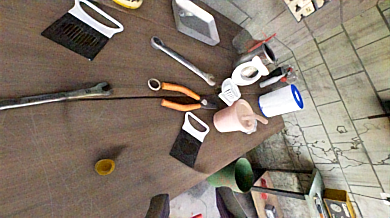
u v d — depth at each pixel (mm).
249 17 731
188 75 364
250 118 301
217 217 1259
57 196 160
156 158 246
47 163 163
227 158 366
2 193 138
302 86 1299
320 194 1094
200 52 430
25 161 153
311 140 1288
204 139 333
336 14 922
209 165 319
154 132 258
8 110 156
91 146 193
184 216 1070
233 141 404
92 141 196
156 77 297
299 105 493
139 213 206
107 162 161
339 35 1089
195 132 316
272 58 507
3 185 140
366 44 994
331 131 1178
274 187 1589
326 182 1235
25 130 159
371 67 985
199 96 350
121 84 245
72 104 194
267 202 1399
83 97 204
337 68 1115
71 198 167
